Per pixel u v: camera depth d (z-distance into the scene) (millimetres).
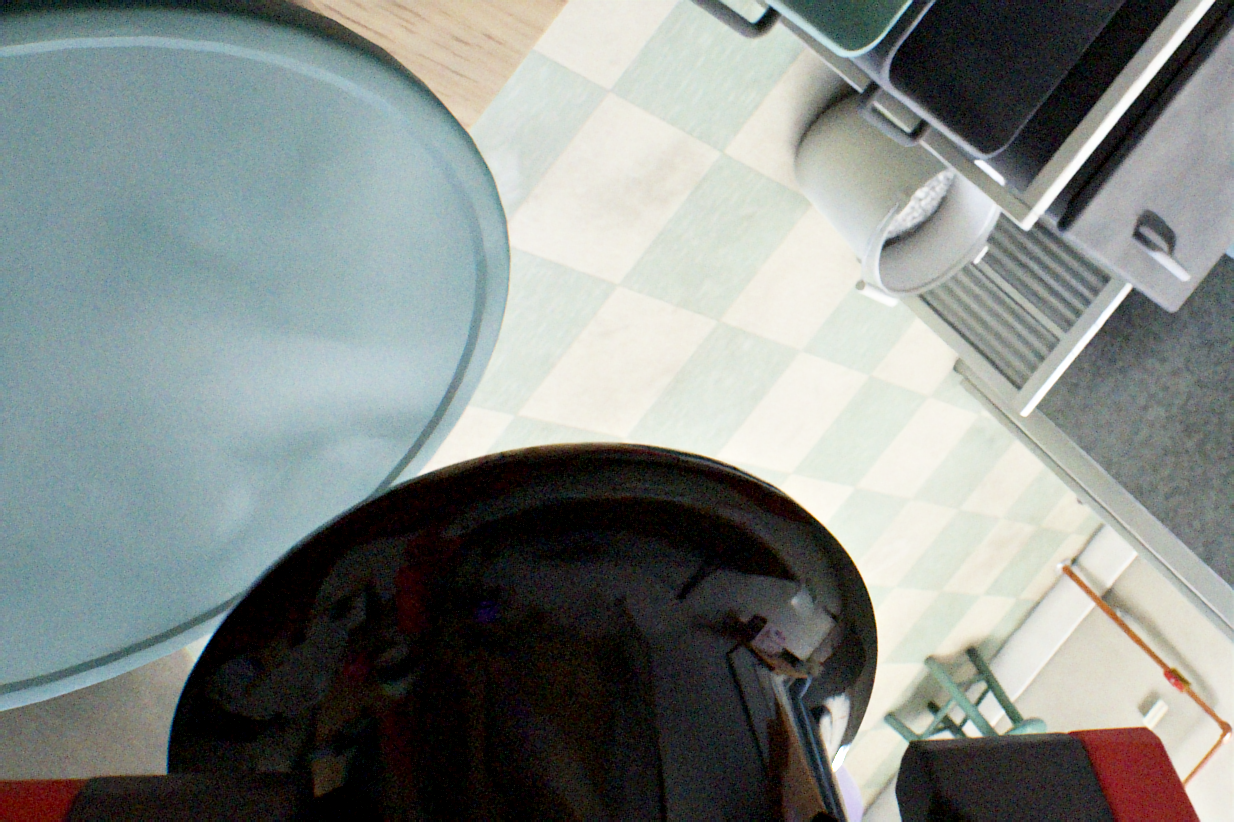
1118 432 2090
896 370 2529
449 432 305
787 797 72
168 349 245
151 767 944
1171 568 2393
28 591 255
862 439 2597
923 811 76
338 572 77
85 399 239
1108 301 2024
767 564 86
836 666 92
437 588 76
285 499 285
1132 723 3692
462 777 68
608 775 68
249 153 232
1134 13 1289
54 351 230
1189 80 1248
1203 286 2092
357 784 70
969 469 3007
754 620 83
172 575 277
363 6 354
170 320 241
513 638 75
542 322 1814
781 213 2020
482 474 78
